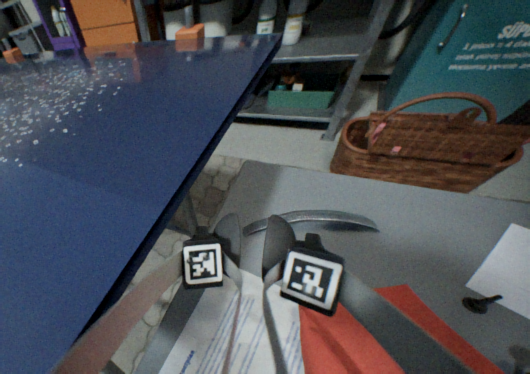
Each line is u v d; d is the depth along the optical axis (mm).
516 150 798
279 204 359
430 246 275
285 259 102
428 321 229
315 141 1324
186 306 292
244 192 390
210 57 282
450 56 1029
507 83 1007
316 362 208
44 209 164
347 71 1366
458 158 799
